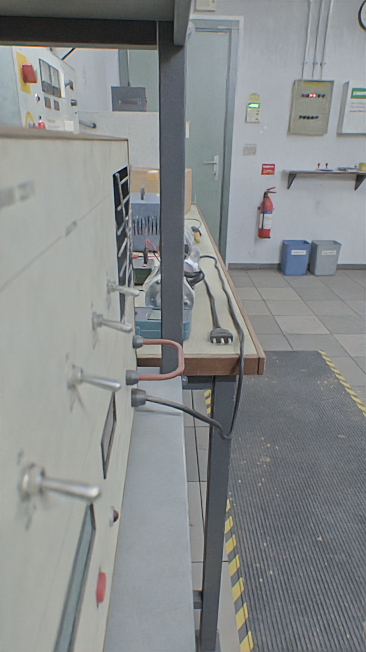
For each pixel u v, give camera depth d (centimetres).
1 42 41.8
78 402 19.3
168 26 41.2
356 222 415.7
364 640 109.3
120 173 42.5
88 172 21.8
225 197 399.0
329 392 218.9
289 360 250.3
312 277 409.5
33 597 12.9
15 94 100.7
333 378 231.9
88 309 21.7
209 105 367.3
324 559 130.5
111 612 28.6
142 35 41.5
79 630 19.5
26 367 12.3
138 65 352.6
